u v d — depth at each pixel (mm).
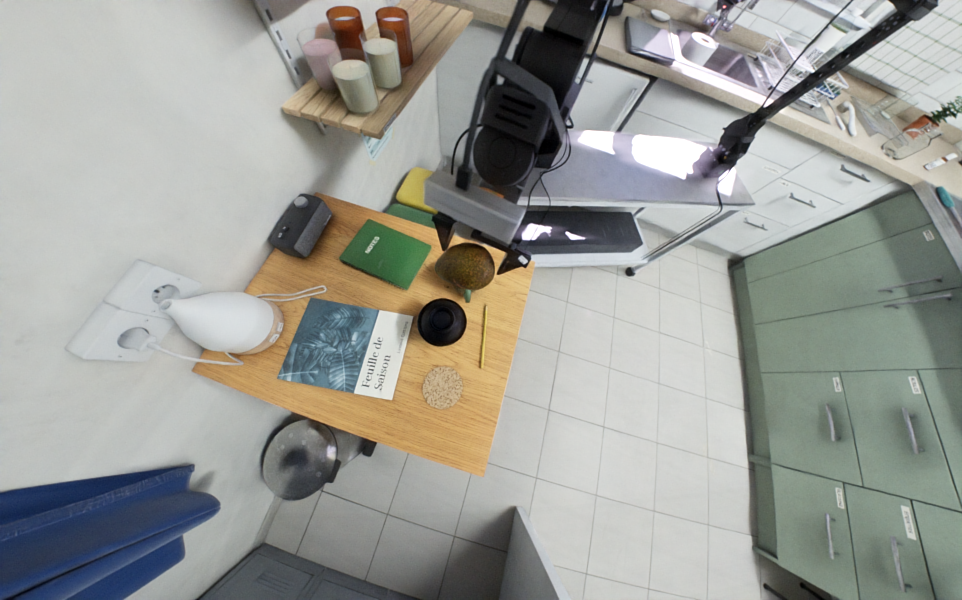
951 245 745
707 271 1649
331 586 813
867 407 861
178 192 372
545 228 1220
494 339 567
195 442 525
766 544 1042
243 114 428
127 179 308
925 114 932
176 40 305
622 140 897
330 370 499
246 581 719
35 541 270
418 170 1115
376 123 481
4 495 252
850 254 1044
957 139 1022
